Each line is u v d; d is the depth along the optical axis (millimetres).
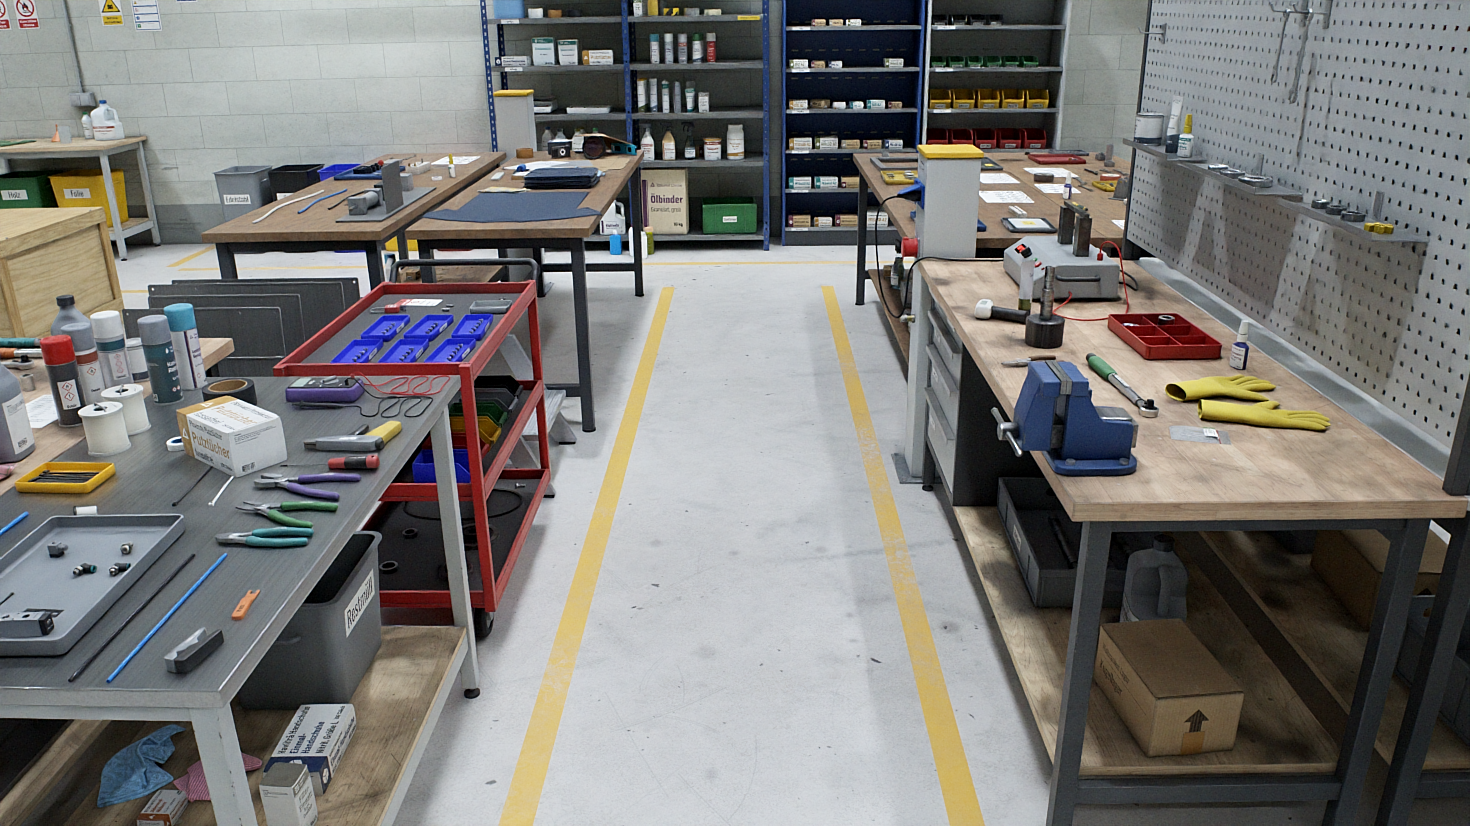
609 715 2827
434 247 4410
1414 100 2088
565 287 7055
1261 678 2584
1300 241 2551
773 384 5238
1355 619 2818
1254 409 2337
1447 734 2367
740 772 2611
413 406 2438
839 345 5810
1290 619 2827
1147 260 3792
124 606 1633
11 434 2190
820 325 6169
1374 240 2048
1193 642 2457
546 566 3578
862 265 6471
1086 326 3039
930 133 8048
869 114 8118
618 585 3458
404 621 3266
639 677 2985
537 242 4397
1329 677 2581
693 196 8364
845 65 7993
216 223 8486
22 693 1437
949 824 2434
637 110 7905
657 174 7876
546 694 2914
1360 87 2280
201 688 1434
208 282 4095
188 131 8231
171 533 1817
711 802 2513
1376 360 2236
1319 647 2702
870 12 7857
